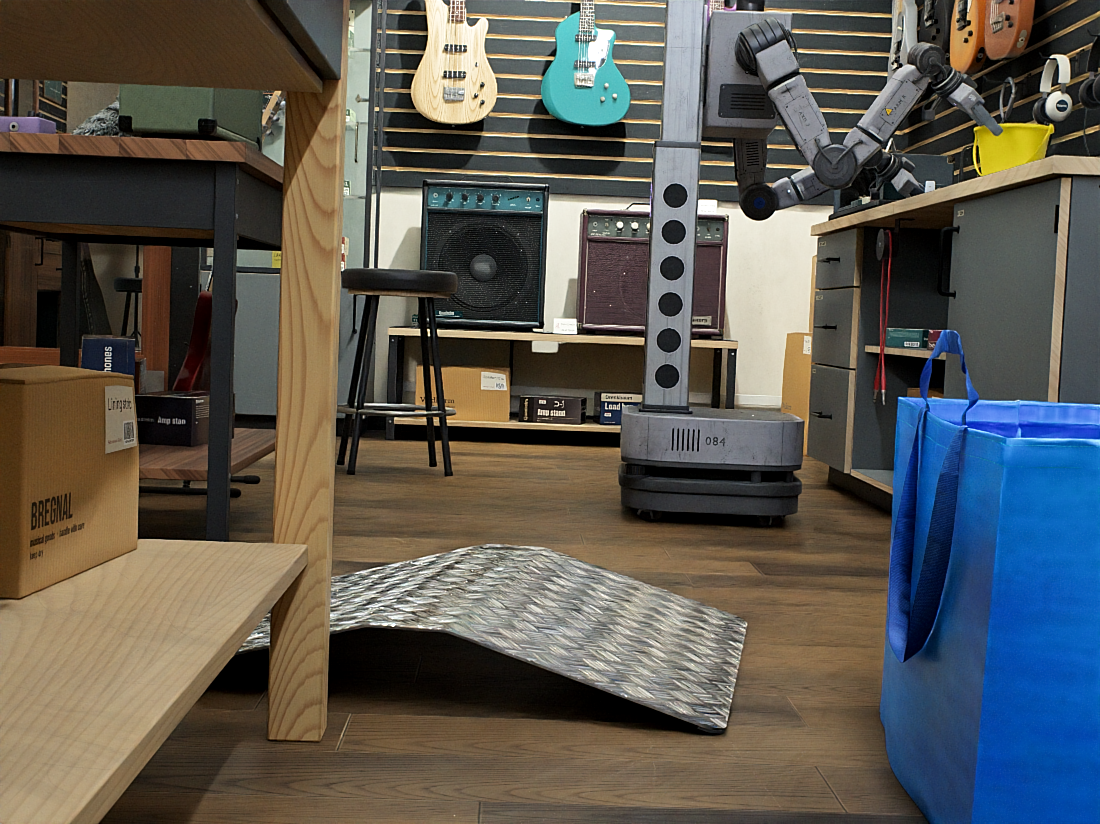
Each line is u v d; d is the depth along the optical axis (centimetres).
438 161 610.8
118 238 359.6
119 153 264.5
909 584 169.8
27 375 139.2
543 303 576.2
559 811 151.5
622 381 620.5
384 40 603.4
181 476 271.3
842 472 467.7
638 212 577.6
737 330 620.5
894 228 429.7
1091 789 133.1
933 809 150.6
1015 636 133.1
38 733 92.7
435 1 594.8
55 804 79.9
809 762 172.0
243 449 311.9
